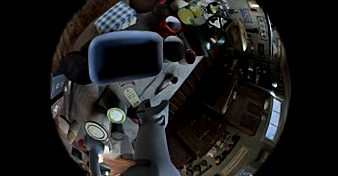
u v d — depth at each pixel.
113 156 0.302
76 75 0.120
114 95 0.266
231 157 0.688
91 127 0.131
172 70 0.386
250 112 0.839
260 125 0.589
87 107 0.189
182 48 0.273
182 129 1.542
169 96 0.424
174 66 0.386
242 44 0.149
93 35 0.133
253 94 0.953
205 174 0.713
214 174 0.592
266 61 0.906
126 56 0.250
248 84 1.178
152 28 0.265
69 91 0.094
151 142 0.094
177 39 0.249
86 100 0.183
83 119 0.171
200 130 1.274
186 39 0.351
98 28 0.117
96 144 0.141
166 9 0.252
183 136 1.399
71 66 0.082
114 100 0.256
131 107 0.323
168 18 0.218
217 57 2.025
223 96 1.293
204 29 0.279
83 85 0.165
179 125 1.660
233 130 1.108
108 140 0.274
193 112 1.684
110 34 0.106
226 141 1.058
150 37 0.172
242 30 0.114
